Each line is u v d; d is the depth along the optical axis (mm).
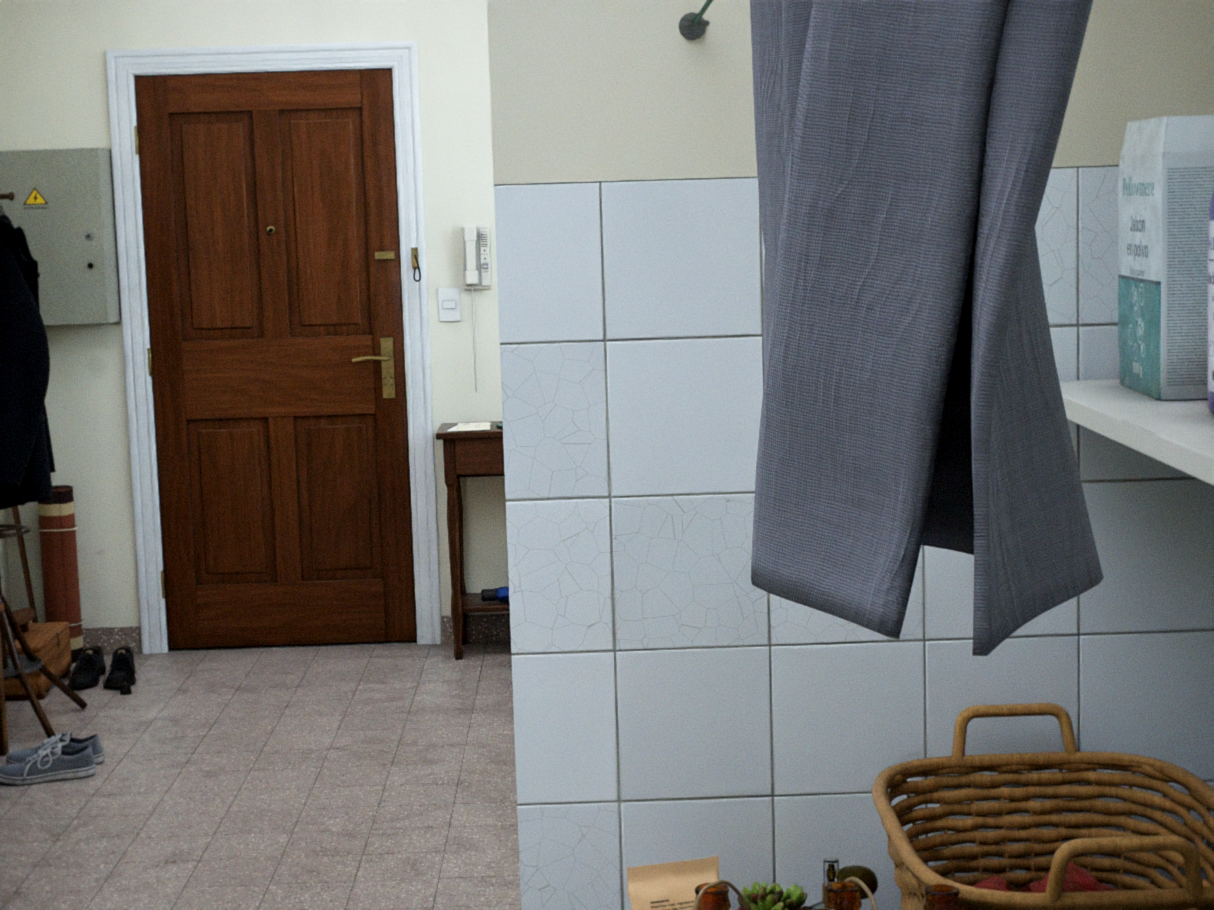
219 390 7303
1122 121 1930
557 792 2003
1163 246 1718
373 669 7045
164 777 5787
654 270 1940
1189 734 2006
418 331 7274
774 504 682
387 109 7188
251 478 7350
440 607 7403
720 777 2003
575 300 1942
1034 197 585
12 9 7120
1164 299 1724
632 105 1920
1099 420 1683
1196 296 1722
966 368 744
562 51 1912
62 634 7019
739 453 1964
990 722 2001
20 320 6171
